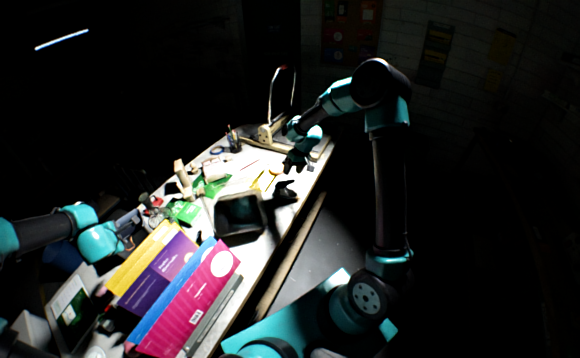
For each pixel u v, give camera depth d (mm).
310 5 1498
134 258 448
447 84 1407
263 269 642
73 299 416
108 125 3926
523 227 624
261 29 2008
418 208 1757
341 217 1728
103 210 1488
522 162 895
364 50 1582
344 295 427
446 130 1672
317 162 1082
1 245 78
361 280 368
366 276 358
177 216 764
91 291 474
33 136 1664
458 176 1887
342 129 1378
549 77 787
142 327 347
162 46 2612
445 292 1107
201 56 2448
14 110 1928
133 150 2772
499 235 1137
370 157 2023
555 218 577
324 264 1393
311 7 1508
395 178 340
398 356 841
